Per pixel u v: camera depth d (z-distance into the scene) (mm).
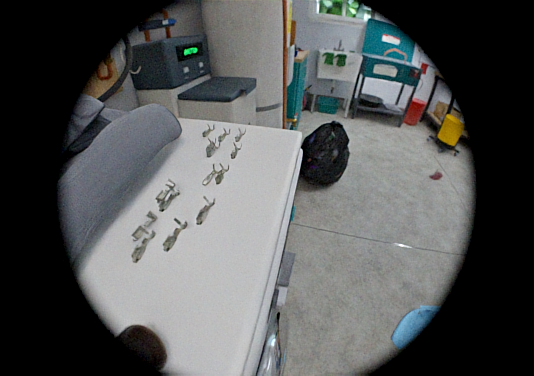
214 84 768
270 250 114
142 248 107
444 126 2002
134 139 129
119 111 253
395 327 822
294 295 970
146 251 110
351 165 1841
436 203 1464
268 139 214
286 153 192
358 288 988
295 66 1373
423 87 2519
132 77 657
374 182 1655
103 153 108
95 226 105
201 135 220
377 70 2175
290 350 781
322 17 2291
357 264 1094
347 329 839
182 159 183
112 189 113
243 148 199
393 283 997
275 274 128
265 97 1070
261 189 152
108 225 123
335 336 819
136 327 68
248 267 105
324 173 1454
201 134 222
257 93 1037
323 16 2327
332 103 3032
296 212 1392
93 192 100
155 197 144
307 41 2593
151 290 93
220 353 74
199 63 765
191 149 197
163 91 676
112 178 112
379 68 2151
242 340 79
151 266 103
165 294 92
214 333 80
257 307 92
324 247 1181
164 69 611
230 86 738
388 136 2350
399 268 1062
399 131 2488
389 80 2208
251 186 155
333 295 966
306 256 1136
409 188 1602
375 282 1008
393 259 1108
